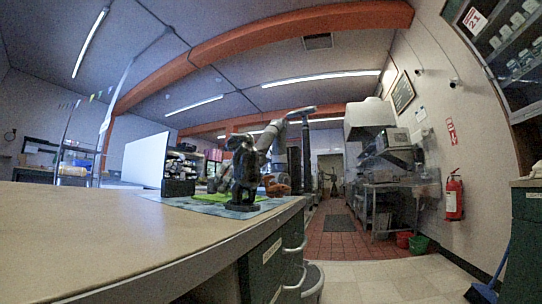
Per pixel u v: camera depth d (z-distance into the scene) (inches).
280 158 37.78
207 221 7.90
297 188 40.44
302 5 50.94
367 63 87.77
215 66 95.45
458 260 26.43
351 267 46.32
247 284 6.68
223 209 11.83
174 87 113.90
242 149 12.76
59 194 5.88
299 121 200.72
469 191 29.11
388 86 90.33
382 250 55.25
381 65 86.86
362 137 138.23
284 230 13.33
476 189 26.20
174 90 118.44
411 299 21.40
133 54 66.26
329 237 84.32
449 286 19.65
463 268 22.94
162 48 68.99
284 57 90.19
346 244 70.24
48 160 59.16
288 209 14.43
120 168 133.08
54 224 2.35
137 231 4.49
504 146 16.89
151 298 2.09
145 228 5.03
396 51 64.18
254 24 60.05
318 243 76.22
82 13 26.11
